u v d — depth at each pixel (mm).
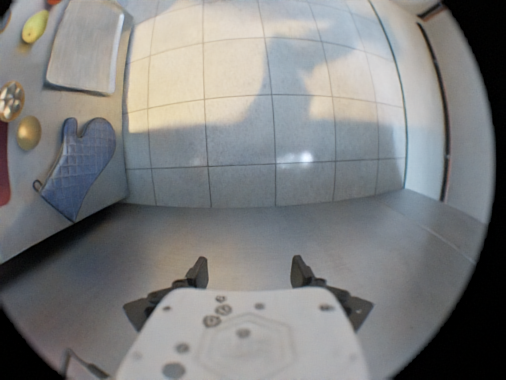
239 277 204
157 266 223
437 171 364
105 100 398
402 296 73
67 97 253
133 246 272
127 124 511
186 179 510
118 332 87
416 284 70
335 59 403
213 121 477
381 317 67
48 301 67
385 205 328
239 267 226
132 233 323
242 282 193
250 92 454
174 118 489
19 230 107
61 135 241
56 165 227
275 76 439
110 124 413
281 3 392
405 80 355
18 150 128
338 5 355
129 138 517
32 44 94
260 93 451
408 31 283
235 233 333
